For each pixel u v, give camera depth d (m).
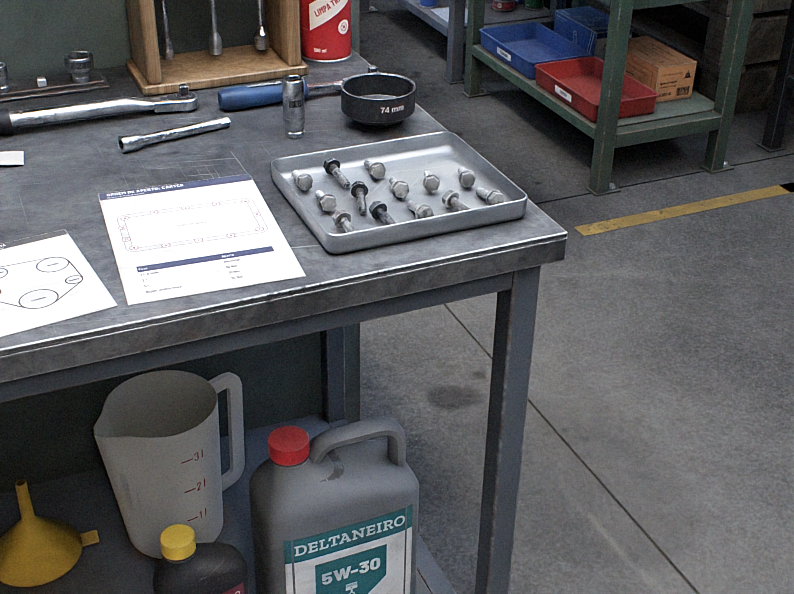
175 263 0.935
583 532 1.826
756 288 2.509
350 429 1.235
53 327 0.850
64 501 1.550
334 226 0.994
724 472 1.962
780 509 1.882
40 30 1.301
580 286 2.503
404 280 0.948
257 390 1.702
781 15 3.312
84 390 1.574
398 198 1.045
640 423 2.078
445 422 2.070
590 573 1.748
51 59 1.323
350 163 1.103
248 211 1.019
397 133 1.182
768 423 2.085
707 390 2.171
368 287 0.935
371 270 0.932
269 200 1.041
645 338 2.325
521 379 1.089
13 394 0.863
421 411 2.098
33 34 1.300
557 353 2.272
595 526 1.839
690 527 1.841
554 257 1.006
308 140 1.162
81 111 1.174
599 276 2.543
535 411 2.104
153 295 0.890
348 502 1.224
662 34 3.560
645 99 2.896
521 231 0.997
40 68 1.323
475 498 1.892
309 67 1.350
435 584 1.429
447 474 1.944
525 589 1.717
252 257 0.946
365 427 1.239
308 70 1.326
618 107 2.782
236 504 1.551
